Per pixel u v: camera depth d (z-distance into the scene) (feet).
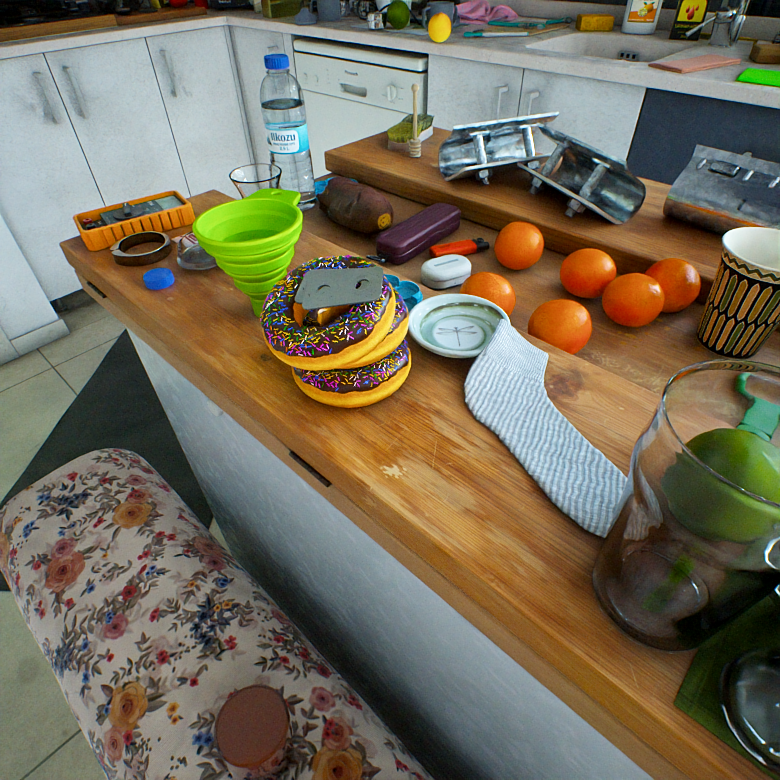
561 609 0.965
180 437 2.937
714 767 0.785
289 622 2.447
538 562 1.037
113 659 2.136
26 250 5.895
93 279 2.028
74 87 5.404
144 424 5.131
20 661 3.483
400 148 2.899
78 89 5.439
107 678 2.095
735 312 1.566
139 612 2.274
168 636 2.192
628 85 3.684
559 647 0.929
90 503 2.709
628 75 3.595
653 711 0.837
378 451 1.263
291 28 5.586
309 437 1.301
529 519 1.112
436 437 1.293
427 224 2.237
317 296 1.203
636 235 2.097
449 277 1.979
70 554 2.493
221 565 2.540
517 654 1.070
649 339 1.764
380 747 1.956
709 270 1.881
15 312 5.792
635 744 0.918
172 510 2.779
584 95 3.927
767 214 1.893
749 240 1.616
